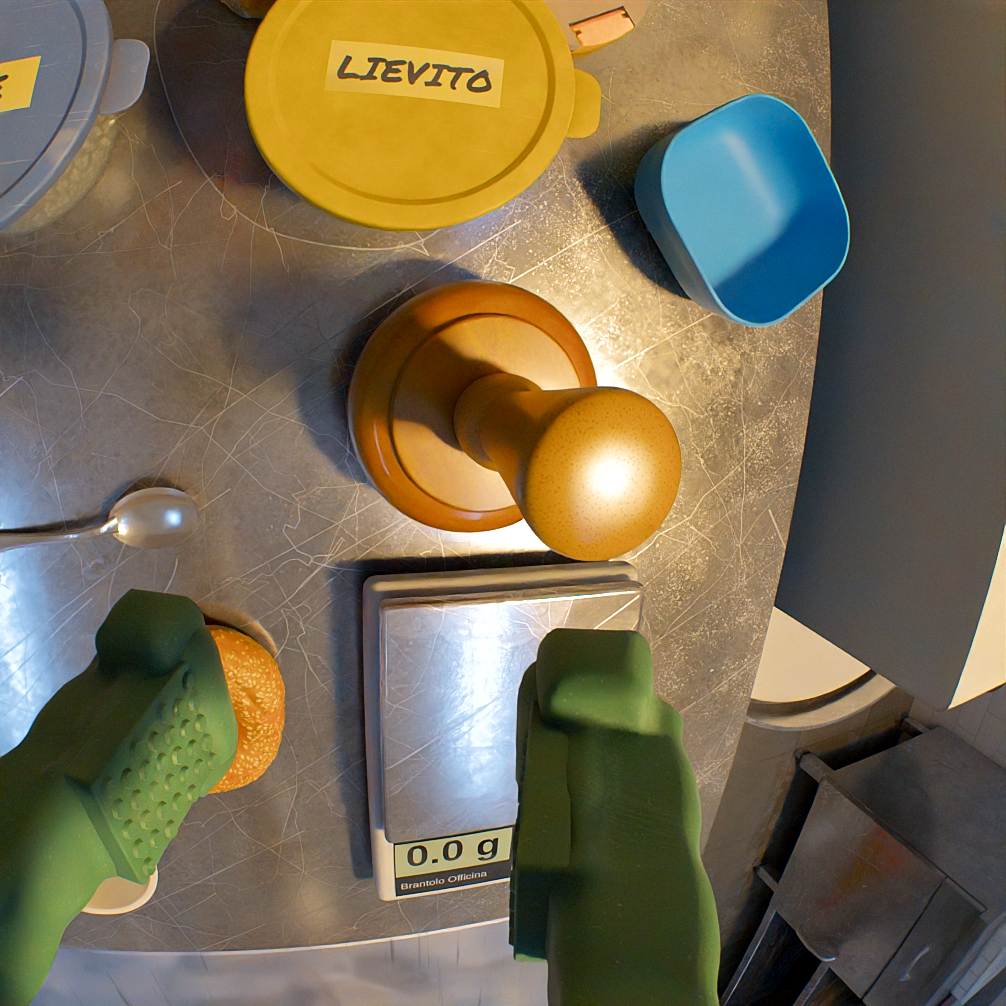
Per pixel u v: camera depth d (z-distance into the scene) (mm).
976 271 299
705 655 402
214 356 259
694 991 53
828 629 427
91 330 236
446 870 353
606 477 174
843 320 401
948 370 327
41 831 64
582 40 254
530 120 199
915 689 354
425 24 176
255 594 295
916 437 354
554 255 298
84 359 238
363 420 248
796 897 1764
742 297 321
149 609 96
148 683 91
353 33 170
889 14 303
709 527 374
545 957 74
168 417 259
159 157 224
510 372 256
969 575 321
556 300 305
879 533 385
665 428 179
